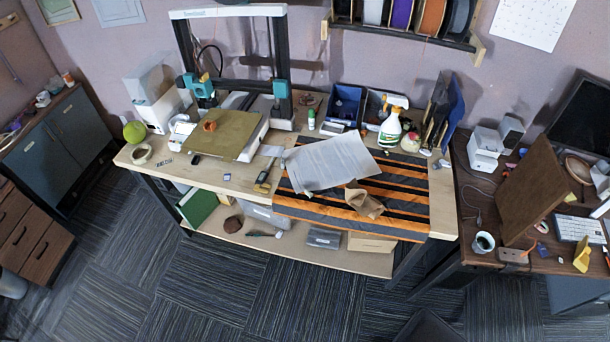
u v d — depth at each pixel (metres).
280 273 1.470
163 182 1.759
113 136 2.097
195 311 1.302
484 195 0.919
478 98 1.046
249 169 0.932
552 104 0.927
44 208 1.652
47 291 1.259
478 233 0.753
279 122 1.022
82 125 1.615
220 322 1.274
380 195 0.855
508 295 1.305
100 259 1.460
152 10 1.077
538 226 0.803
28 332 1.057
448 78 1.025
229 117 0.968
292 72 1.215
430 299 1.341
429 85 1.079
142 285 1.375
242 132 0.910
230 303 1.345
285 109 0.981
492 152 0.955
